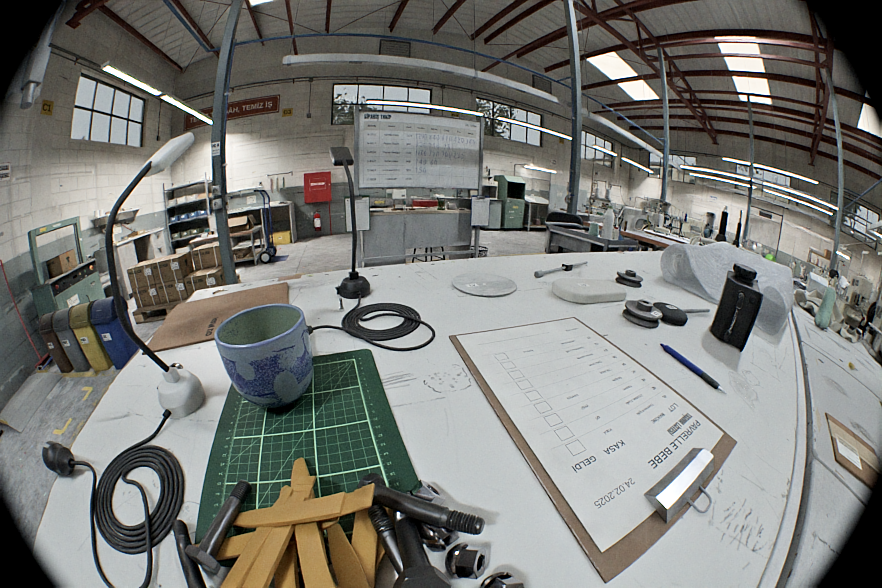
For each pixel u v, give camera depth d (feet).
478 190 8.732
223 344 0.554
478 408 0.801
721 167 16.205
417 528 0.392
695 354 0.979
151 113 7.959
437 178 8.099
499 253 14.073
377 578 0.326
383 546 0.357
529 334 1.203
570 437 0.649
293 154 15.919
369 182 7.403
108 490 0.225
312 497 0.420
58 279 2.714
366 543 0.364
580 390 0.833
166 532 0.244
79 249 4.065
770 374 0.678
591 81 18.941
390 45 14.648
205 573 0.214
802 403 0.386
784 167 8.570
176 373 0.627
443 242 9.211
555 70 19.148
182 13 3.969
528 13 11.298
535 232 22.630
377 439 0.665
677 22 5.870
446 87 17.637
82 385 2.446
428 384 0.907
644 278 2.209
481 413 0.780
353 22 12.310
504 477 0.565
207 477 0.436
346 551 0.334
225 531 0.301
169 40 5.425
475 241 9.462
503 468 0.591
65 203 3.143
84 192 4.264
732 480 0.344
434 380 0.928
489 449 0.652
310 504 0.363
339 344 1.119
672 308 1.352
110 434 0.390
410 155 7.512
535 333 1.211
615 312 1.465
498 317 1.396
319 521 0.363
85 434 0.313
